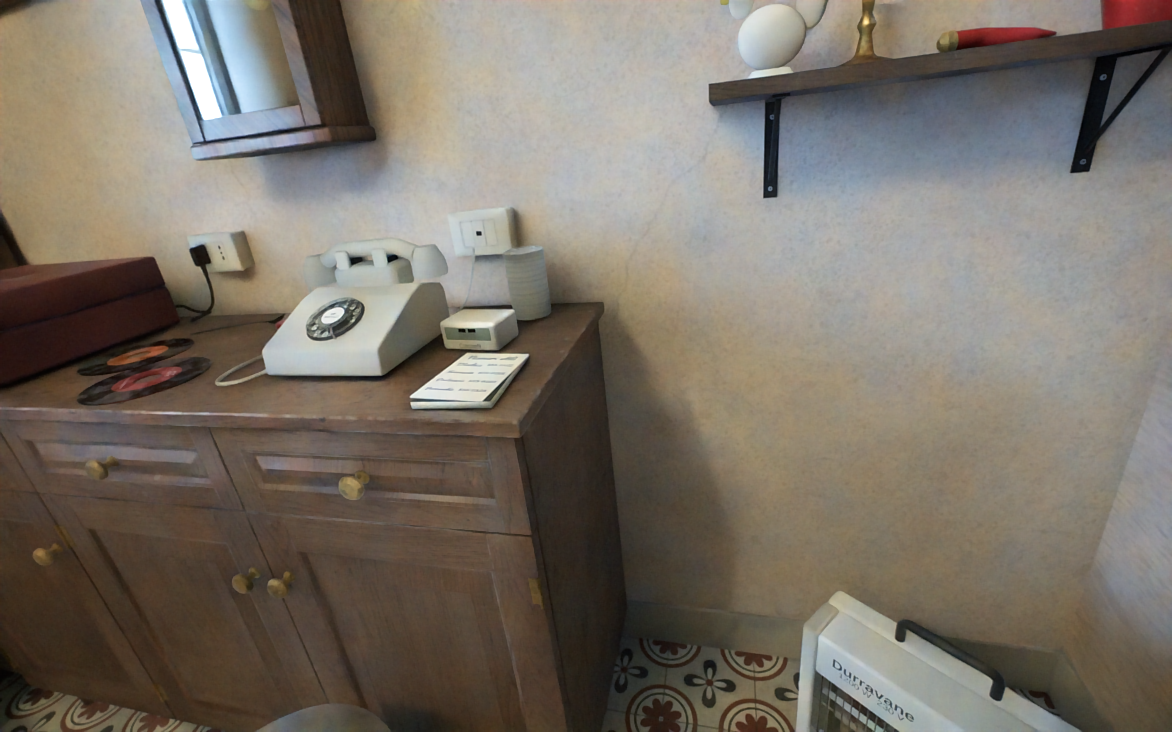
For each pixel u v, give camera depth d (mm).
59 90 1107
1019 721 663
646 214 919
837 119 796
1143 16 584
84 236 1253
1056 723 657
